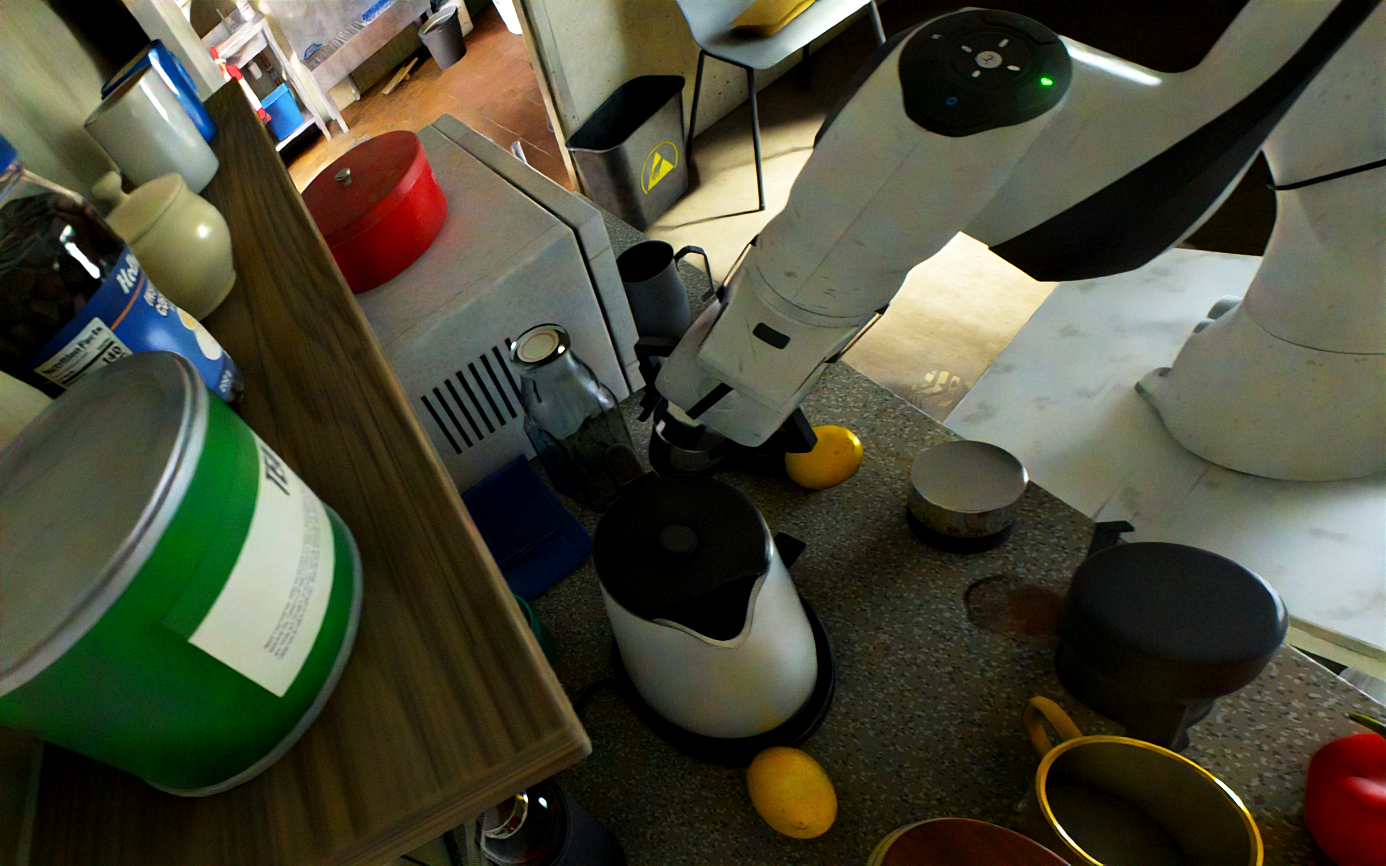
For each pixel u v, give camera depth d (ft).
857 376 2.232
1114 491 2.020
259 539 0.569
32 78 2.464
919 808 1.548
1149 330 2.214
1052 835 1.231
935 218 1.064
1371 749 1.145
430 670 0.601
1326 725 1.304
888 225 1.098
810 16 5.920
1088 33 5.954
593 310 2.332
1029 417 2.257
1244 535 1.815
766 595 1.403
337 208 2.495
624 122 7.604
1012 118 0.946
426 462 0.762
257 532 0.568
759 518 1.431
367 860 0.574
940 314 5.199
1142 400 2.114
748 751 1.733
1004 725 1.551
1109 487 2.032
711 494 1.510
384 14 13.809
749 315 1.366
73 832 0.726
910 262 1.154
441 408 2.438
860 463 1.924
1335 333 1.562
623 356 2.503
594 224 2.118
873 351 5.321
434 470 0.749
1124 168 1.056
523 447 2.676
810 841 1.618
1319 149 1.411
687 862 1.724
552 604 2.355
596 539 1.612
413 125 13.243
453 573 0.650
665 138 7.054
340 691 0.642
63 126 2.478
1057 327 2.373
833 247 1.182
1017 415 2.280
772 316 1.352
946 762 1.568
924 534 1.820
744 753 1.732
